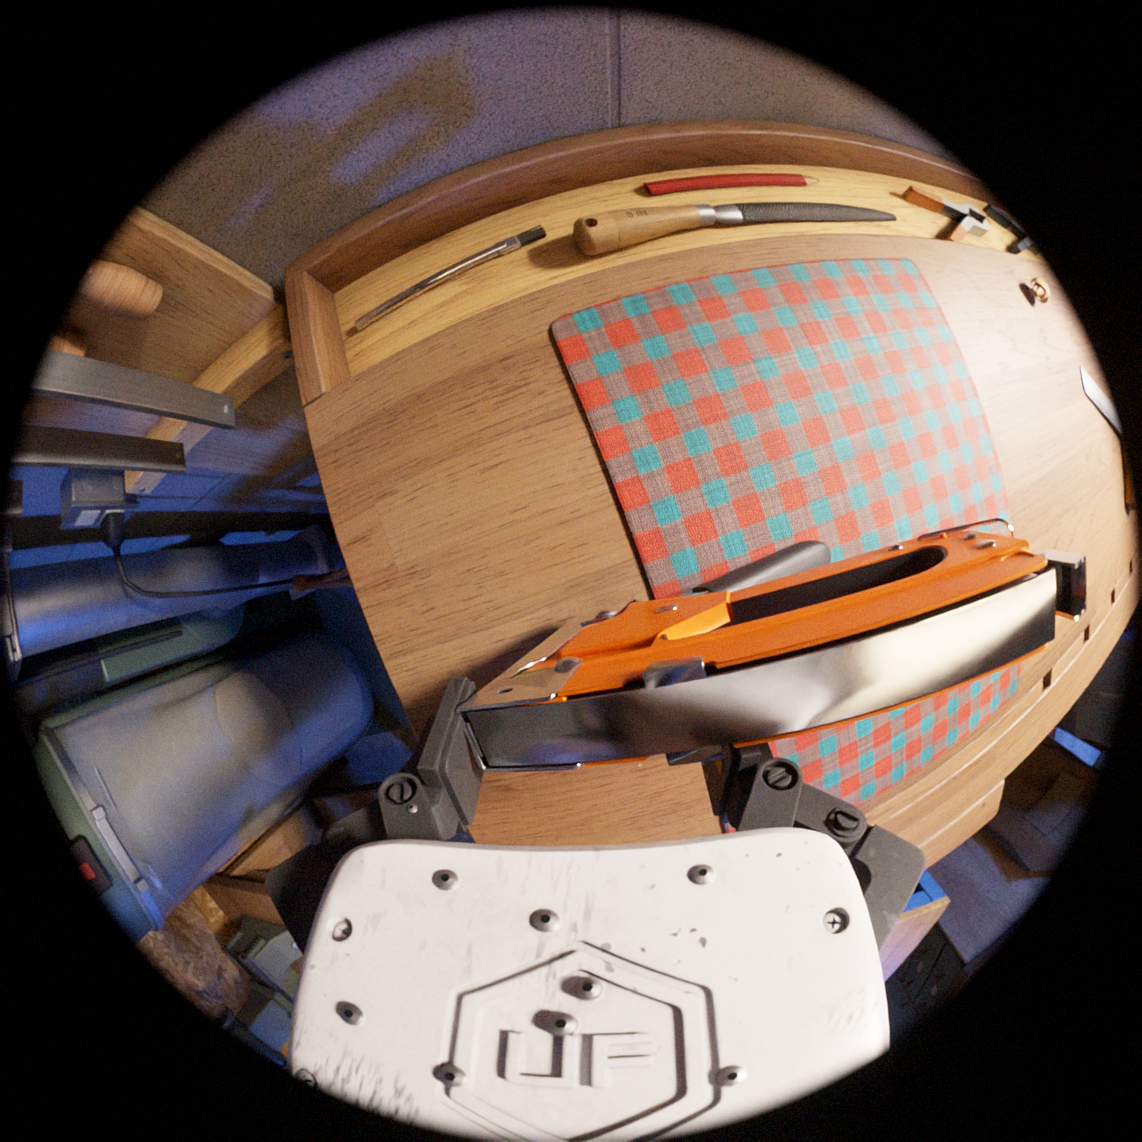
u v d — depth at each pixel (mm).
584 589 222
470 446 218
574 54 108
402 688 236
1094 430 163
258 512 704
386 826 83
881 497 202
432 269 251
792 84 121
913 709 212
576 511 218
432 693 235
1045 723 203
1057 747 648
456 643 230
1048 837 452
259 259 194
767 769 93
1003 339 175
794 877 53
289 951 458
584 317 204
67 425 155
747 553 212
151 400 142
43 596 193
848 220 215
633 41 97
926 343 186
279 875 72
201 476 446
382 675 1136
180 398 166
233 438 385
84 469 227
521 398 214
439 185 200
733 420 205
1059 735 987
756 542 211
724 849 61
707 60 111
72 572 248
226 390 254
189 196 96
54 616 209
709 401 205
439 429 219
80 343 101
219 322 211
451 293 252
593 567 220
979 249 163
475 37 80
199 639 587
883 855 66
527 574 223
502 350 212
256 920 499
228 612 639
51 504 217
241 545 612
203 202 110
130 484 268
